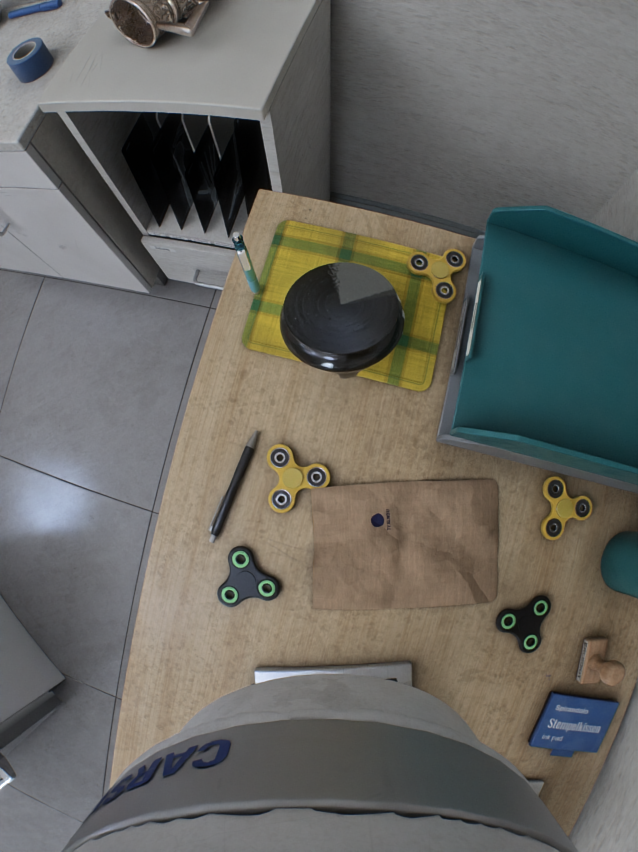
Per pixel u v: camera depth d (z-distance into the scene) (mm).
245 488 538
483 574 515
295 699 87
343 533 525
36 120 593
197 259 1075
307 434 546
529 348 485
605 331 487
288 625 517
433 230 578
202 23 550
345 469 540
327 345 444
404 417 547
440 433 540
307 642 514
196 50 540
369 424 546
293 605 520
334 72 835
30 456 1291
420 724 56
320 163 1002
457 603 512
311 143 850
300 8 551
